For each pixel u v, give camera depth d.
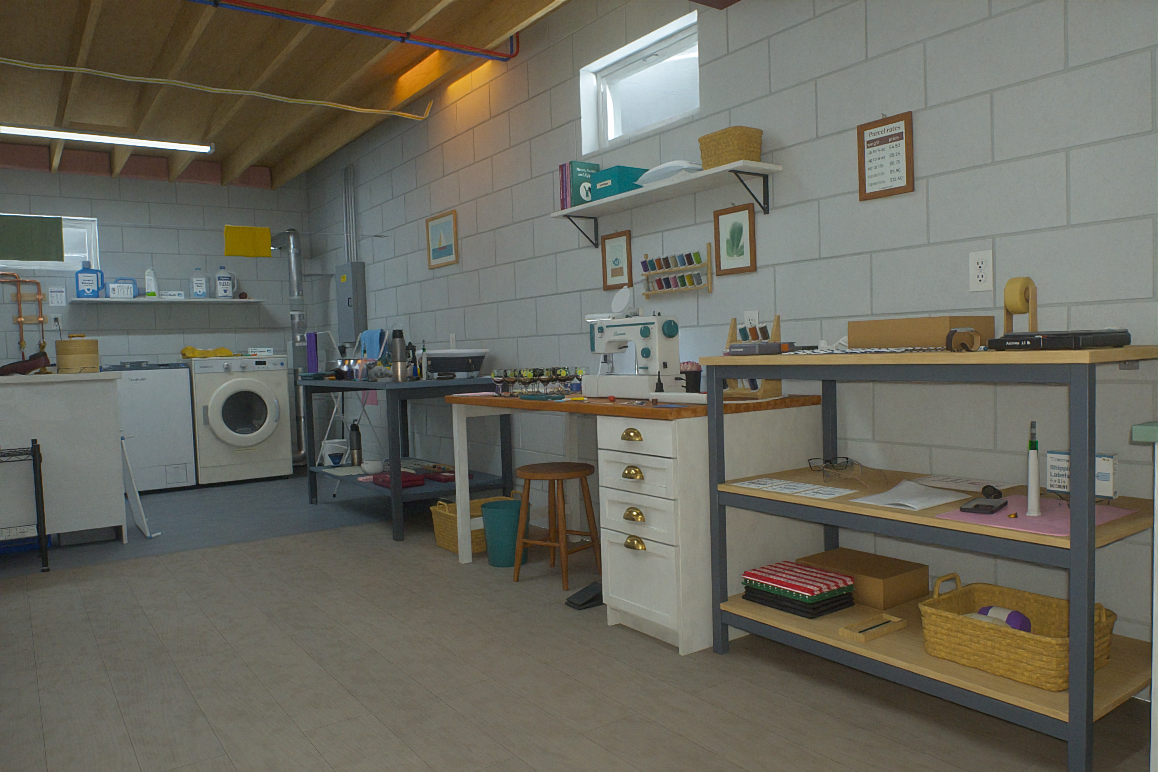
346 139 5.540
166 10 3.817
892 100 2.548
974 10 2.317
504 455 4.508
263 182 6.993
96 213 6.342
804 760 1.835
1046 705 1.705
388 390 4.119
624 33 3.587
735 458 2.596
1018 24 2.220
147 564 3.829
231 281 6.768
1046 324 2.211
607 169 3.425
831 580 2.368
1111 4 2.030
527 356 4.400
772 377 2.262
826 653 2.163
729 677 2.314
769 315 3.010
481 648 2.608
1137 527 1.754
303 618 2.964
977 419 2.386
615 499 2.689
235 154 6.390
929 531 1.900
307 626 2.873
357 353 6.478
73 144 6.059
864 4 2.608
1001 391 2.323
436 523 3.986
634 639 2.645
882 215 2.603
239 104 4.689
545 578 3.392
